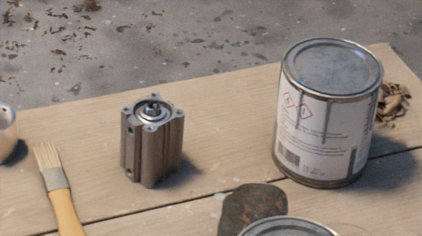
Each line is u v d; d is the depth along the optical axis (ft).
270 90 4.256
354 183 3.827
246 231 3.028
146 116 3.673
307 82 3.621
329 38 3.853
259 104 4.177
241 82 4.291
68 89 8.505
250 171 3.849
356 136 3.687
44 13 9.393
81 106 4.110
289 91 3.664
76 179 3.767
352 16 9.607
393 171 3.891
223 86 4.262
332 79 3.657
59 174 3.723
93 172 3.802
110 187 3.742
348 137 3.672
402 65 4.446
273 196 3.514
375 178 3.855
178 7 9.584
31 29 9.173
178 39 9.165
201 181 3.791
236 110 4.138
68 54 8.900
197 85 4.259
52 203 3.621
